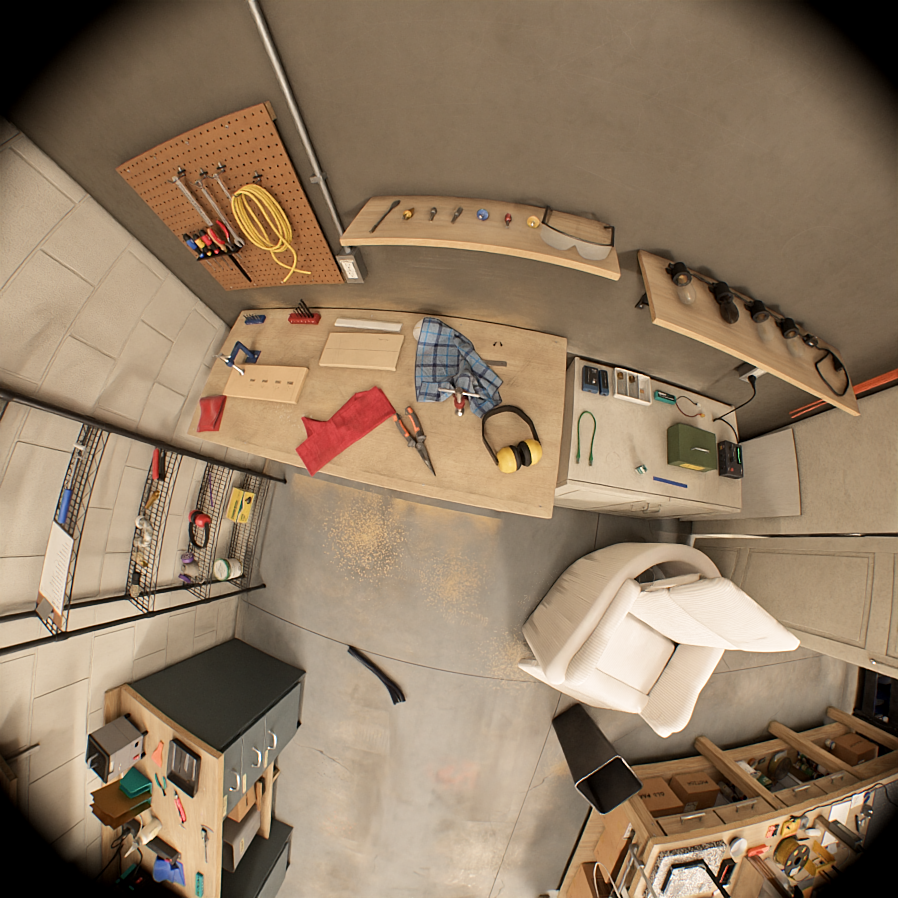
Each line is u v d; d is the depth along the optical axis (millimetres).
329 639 1484
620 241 532
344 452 864
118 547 715
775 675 1226
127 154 306
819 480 736
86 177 320
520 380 917
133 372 730
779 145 200
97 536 625
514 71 246
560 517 1671
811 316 445
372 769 1214
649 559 1008
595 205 464
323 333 987
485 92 286
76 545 539
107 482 672
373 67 251
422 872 924
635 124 276
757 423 1055
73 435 527
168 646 910
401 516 1690
